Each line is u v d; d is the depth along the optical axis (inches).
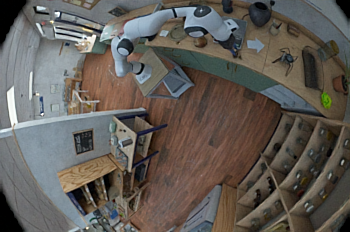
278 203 22.32
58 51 90.63
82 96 162.62
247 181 53.73
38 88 78.36
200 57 36.27
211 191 64.66
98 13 35.84
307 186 16.30
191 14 13.00
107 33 47.08
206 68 49.83
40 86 81.79
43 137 20.80
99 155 57.11
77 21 40.06
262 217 24.99
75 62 138.75
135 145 54.32
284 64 18.67
